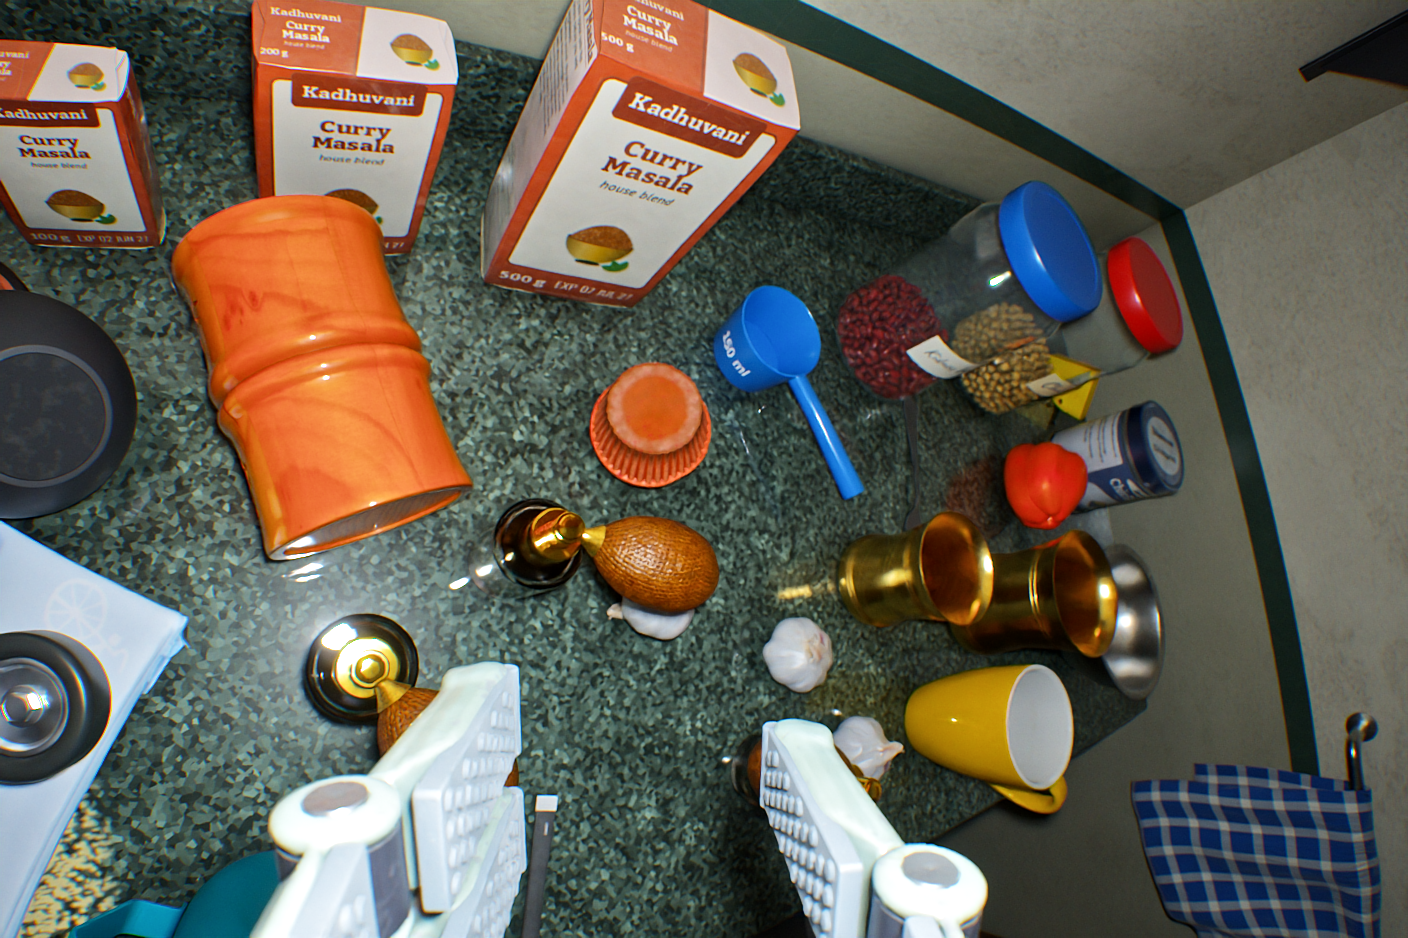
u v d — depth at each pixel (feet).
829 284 1.899
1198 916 2.068
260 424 0.841
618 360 1.469
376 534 1.117
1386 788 1.809
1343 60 1.389
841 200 1.890
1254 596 2.194
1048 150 1.826
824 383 1.800
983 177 1.938
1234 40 1.377
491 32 1.165
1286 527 2.091
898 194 1.898
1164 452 2.084
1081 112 1.655
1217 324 2.235
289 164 0.912
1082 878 2.810
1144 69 1.488
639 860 1.260
